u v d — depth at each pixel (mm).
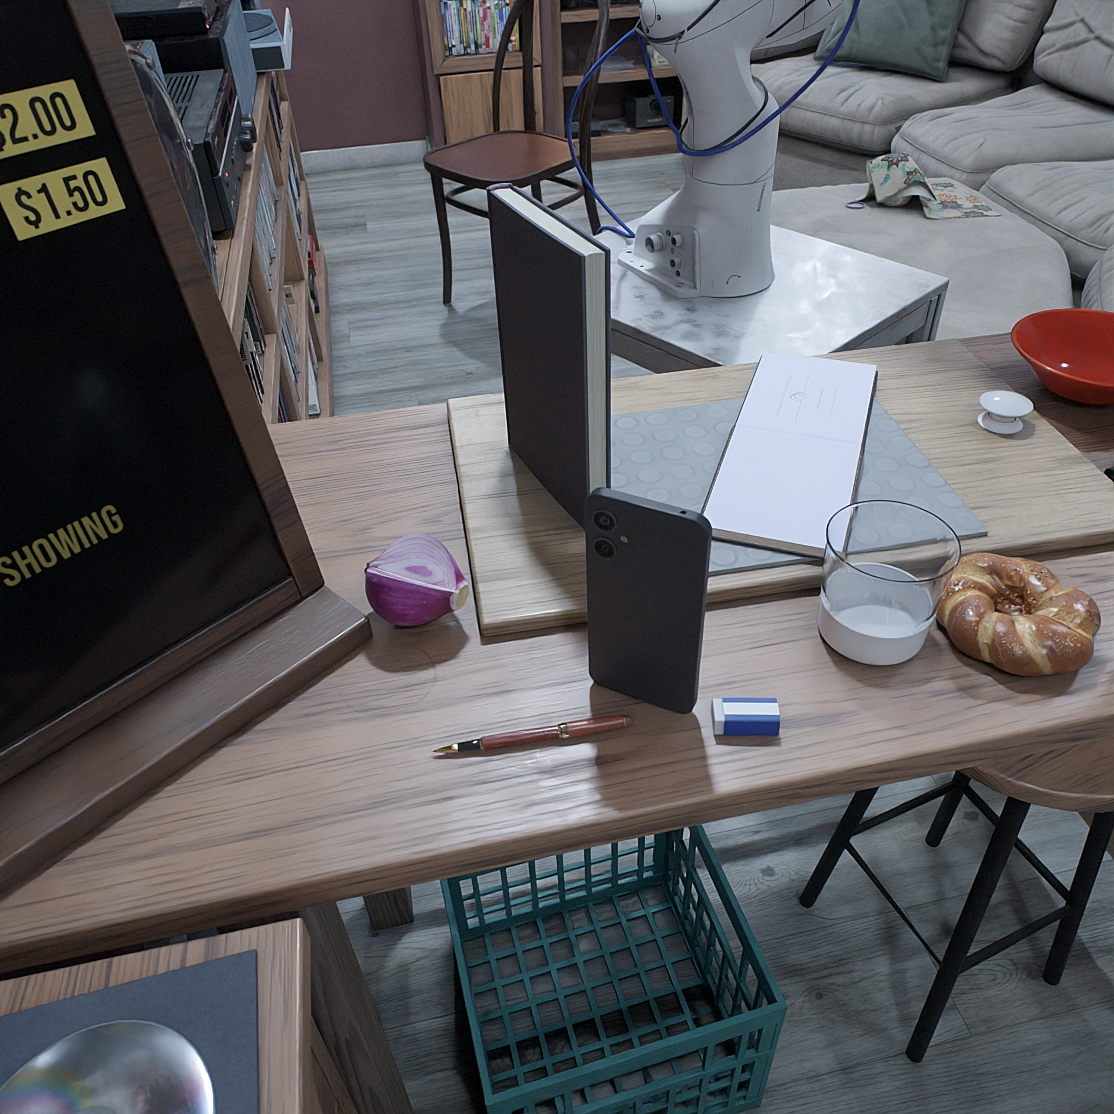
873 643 634
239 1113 444
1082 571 721
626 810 570
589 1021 1245
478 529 763
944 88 3072
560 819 567
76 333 535
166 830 571
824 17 1065
